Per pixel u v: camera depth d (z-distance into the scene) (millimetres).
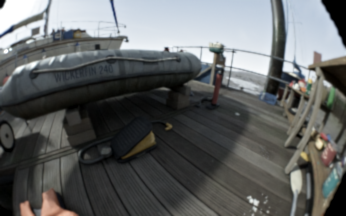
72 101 534
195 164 622
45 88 380
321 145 205
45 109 429
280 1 875
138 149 651
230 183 479
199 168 595
